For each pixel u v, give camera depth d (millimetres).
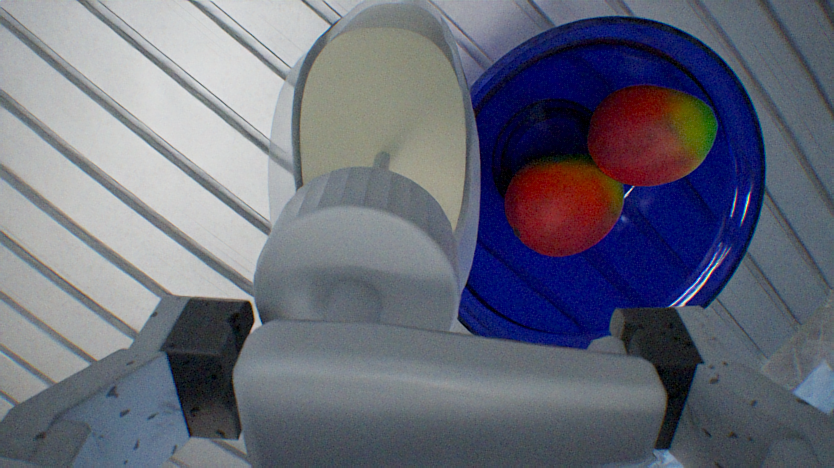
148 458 87
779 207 549
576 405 71
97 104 443
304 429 73
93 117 447
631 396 71
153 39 431
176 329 92
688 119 368
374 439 74
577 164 431
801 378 1699
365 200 97
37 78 429
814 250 573
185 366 88
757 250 563
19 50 418
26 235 475
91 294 503
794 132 519
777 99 504
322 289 101
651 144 374
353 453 75
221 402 91
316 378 70
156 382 86
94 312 510
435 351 73
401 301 101
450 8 448
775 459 65
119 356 85
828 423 69
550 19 459
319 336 74
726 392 79
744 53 484
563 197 421
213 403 91
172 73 448
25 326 507
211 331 92
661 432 90
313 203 100
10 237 474
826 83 503
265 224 509
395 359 71
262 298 102
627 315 95
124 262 508
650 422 72
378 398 71
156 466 89
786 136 532
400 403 71
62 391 76
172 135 460
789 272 579
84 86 443
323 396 71
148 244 492
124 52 431
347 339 73
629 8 461
